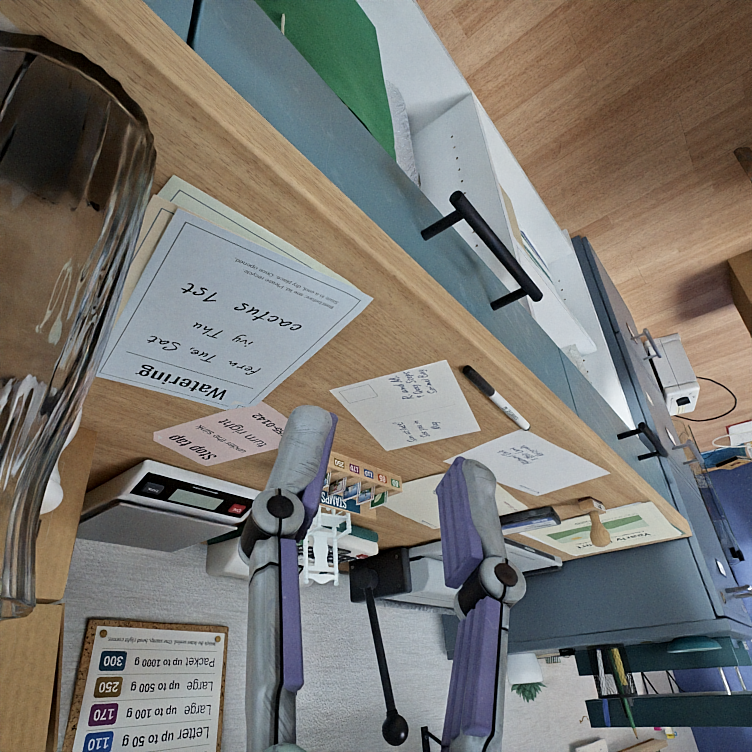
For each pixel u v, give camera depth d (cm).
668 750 249.0
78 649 68.8
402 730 80.1
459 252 51.8
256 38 33.4
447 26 101.0
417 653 124.6
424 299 36.5
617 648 116.1
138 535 67.0
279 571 10.7
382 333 39.5
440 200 98.0
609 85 113.0
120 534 66.1
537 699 164.0
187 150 25.6
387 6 89.6
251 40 32.8
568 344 125.9
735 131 124.9
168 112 23.9
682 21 103.4
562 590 119.2
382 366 43.5
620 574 113.0
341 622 108.3
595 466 66.8
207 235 30.0
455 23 100.6
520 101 114.7
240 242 30.6
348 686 103.6
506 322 56.3
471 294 50.0
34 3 20.2
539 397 50.7
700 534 115.0
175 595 81.9
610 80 112.1
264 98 31.5
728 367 221.4
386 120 77.5
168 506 60.9
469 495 14.6
